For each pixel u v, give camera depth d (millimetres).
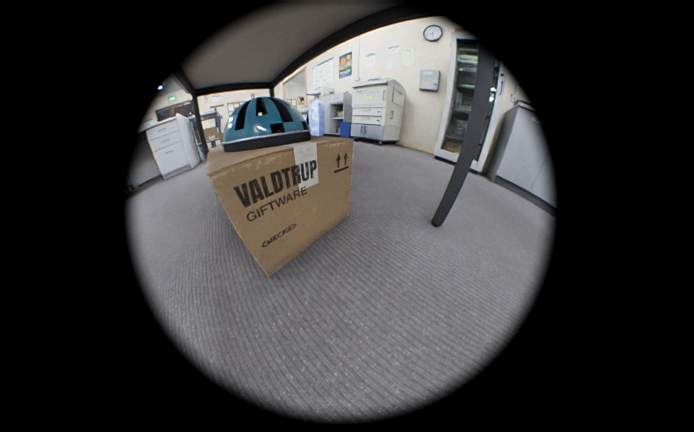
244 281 227
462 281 223
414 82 1429
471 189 694
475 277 223
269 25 200
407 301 209
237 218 157
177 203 463
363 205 484
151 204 442
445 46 805
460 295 197
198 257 247
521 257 227
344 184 343
